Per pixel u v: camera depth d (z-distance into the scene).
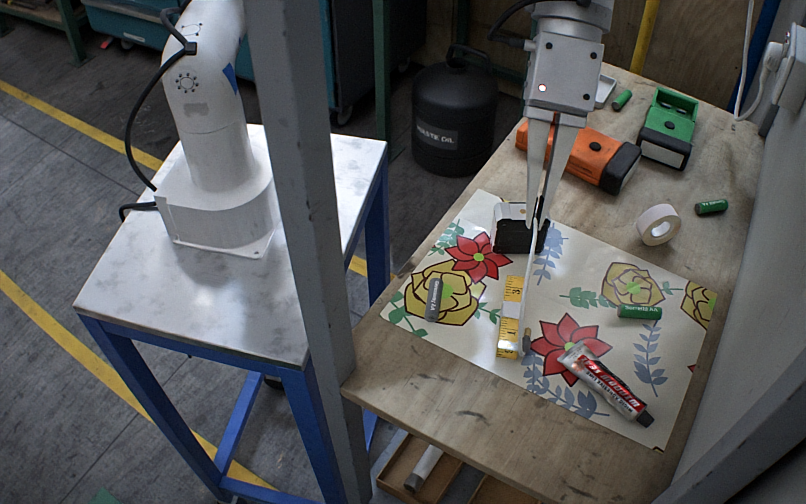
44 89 2.548
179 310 0.705
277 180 0.403
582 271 0.688
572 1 0.516
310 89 0.347
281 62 0.322
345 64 1.954
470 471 0.958
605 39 2.002
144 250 0.766
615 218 0.744
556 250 0.709
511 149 0.825
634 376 0.599
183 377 1.598
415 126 2.030
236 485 1.204
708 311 0.650
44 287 1.788
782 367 0.357
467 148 2.000
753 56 1.715
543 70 0.540
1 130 2.355
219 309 0.707
